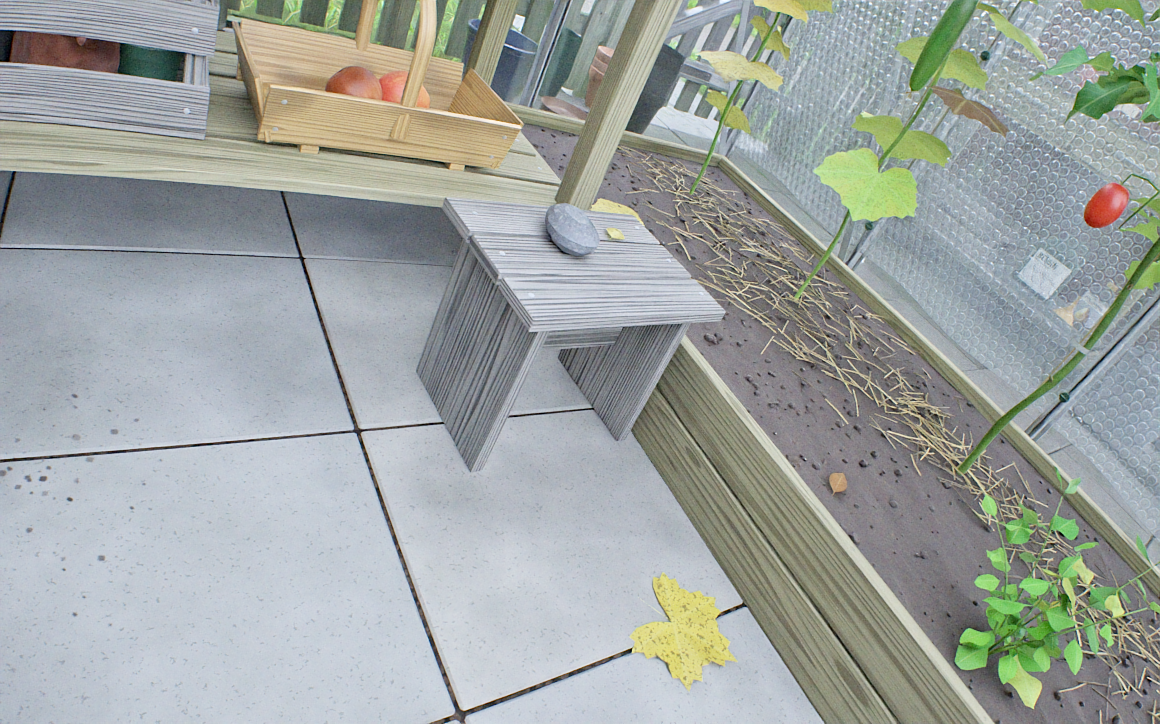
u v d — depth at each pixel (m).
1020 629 0.777
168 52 0.734
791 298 1.379
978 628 0.808
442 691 0.634
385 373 0.930
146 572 0.587
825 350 1.249
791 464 0.912
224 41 1.029
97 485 0.625
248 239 1.019
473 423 0.846
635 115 1.878
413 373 0.954
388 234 1.202
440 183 0.962
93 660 0.509
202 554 0.627
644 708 0.713
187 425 0.728
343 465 0.785
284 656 0.592
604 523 0.895
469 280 0.832
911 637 0.710
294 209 1.135
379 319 1.012
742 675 0.801
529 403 1.014
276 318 0.919
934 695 0.688
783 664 0.841
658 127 2.601
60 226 0.856
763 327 1.211
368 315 1.008
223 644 0.574
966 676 0.736
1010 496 1.109
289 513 0.706
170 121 0.745
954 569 0.886
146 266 0.879
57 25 0.610
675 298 0.860
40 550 0.550
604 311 0.757
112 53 0.710
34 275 0.775
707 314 0.873
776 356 1.145
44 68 0.631
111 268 0.846
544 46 1.437
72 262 0.821
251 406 0.789
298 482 0.740
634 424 1.073
